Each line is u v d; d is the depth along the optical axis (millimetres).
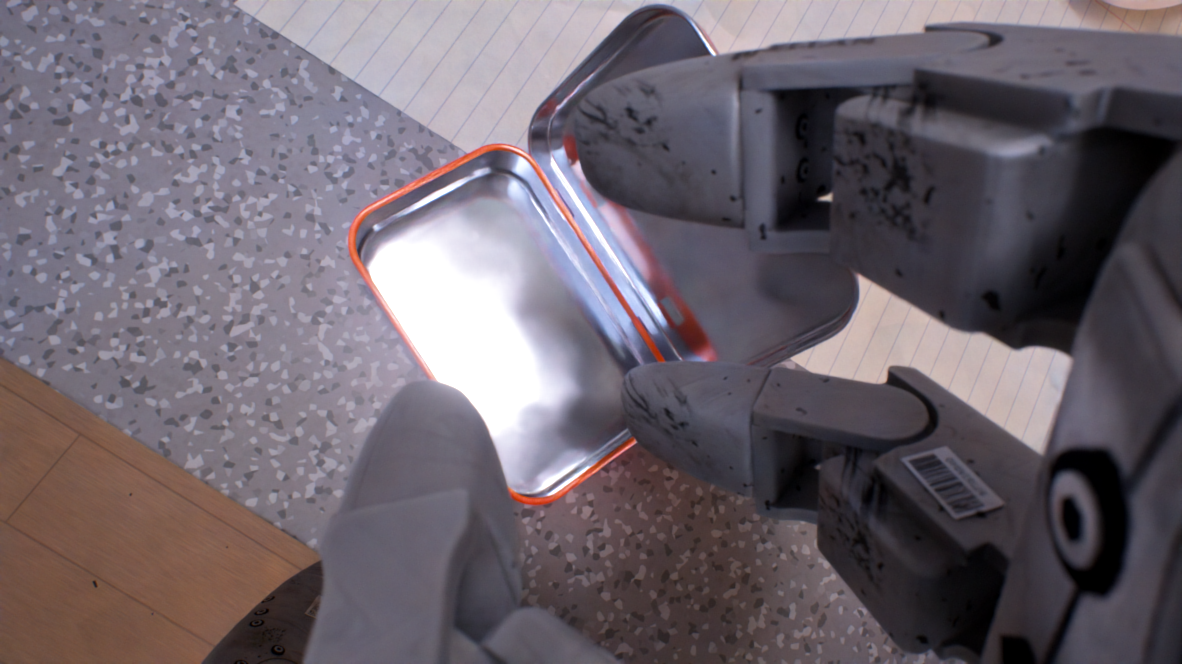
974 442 95
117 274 169
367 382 179
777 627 194
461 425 77
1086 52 60
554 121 186
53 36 174
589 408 190
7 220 166
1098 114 52
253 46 185
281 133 184
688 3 218
